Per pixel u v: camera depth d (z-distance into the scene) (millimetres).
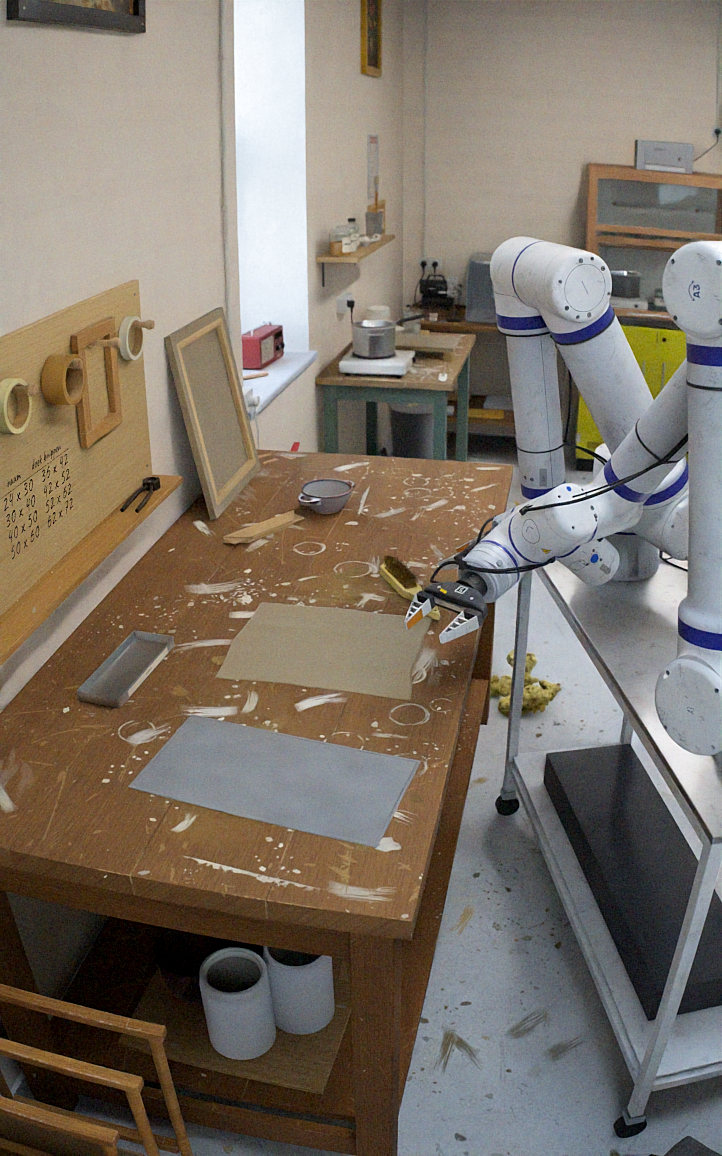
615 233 5416
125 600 2221
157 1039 1439
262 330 3640
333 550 2463
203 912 1503
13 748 1697
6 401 1661
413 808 1571
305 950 1496
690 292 1265
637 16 4887
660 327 5073
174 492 2626
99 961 2114
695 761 1650
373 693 1879
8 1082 1818
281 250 3699
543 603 4117
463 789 2725
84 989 2032
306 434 3939
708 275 1232
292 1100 1788
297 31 3317
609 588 2251
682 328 1296
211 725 1777
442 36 5152
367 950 1427
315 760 1685
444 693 1880
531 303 1834
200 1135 1876
